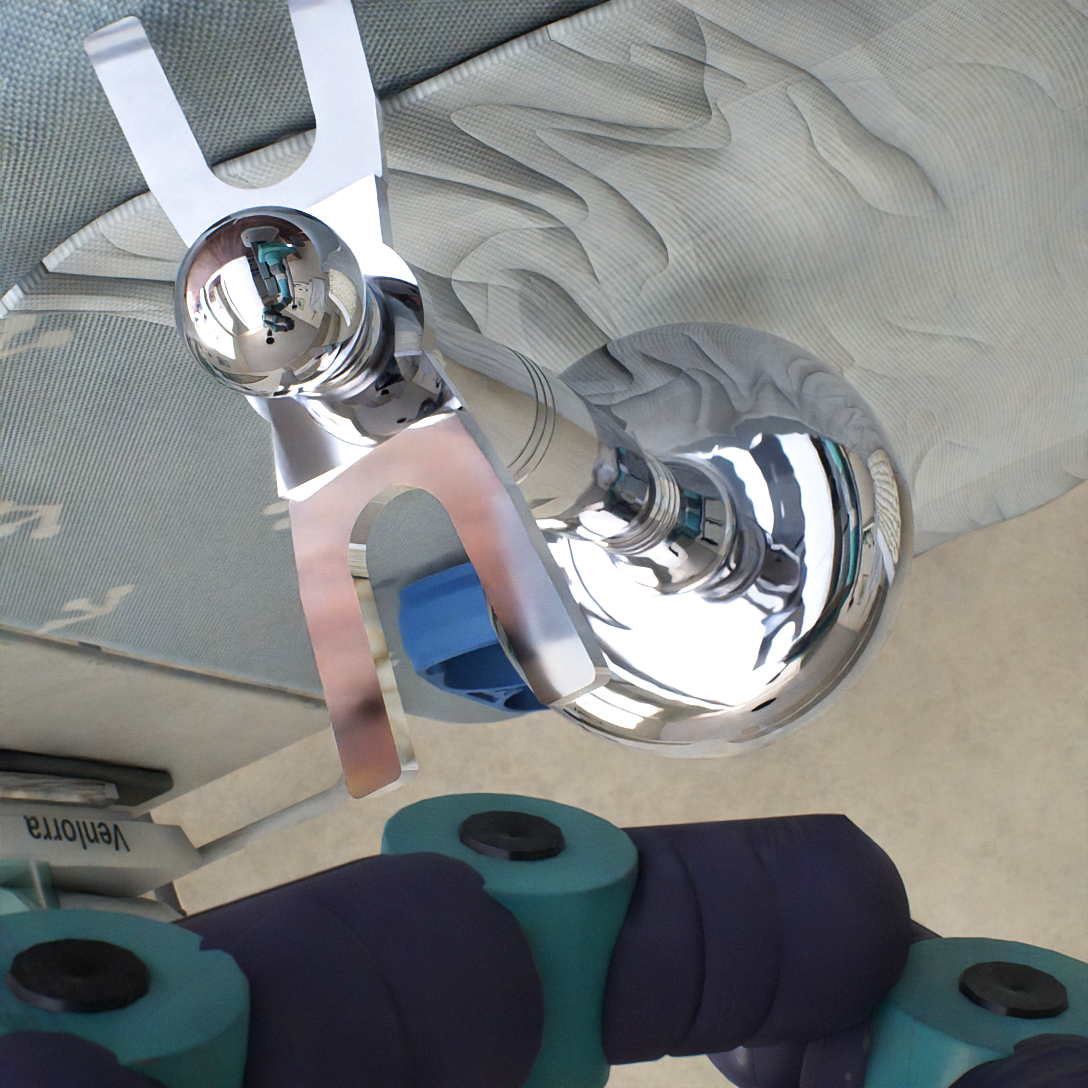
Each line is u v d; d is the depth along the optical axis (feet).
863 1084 0.381
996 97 1.026
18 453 1.037
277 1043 0.287
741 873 0.358
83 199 0.837
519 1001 0.324
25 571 1.185
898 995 0.371
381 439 0.677
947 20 0.919
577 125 0.900
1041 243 1.241
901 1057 0.366
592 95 0.879
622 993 0.344
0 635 1.447
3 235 0.840
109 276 0.876
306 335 0.630
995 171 1.116
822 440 1.032
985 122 1.051
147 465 1.107
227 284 0.625
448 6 0.799
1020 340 1.392
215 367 0.639
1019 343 1.396
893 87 0.965
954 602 2.165
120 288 0.892
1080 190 1.182
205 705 1.756
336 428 0.684
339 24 0.719
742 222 1.068
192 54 0.769
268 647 1.473
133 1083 0.258
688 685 1.036
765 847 0.365
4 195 0.813
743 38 0.866
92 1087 0.252
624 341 1.090
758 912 0.355
